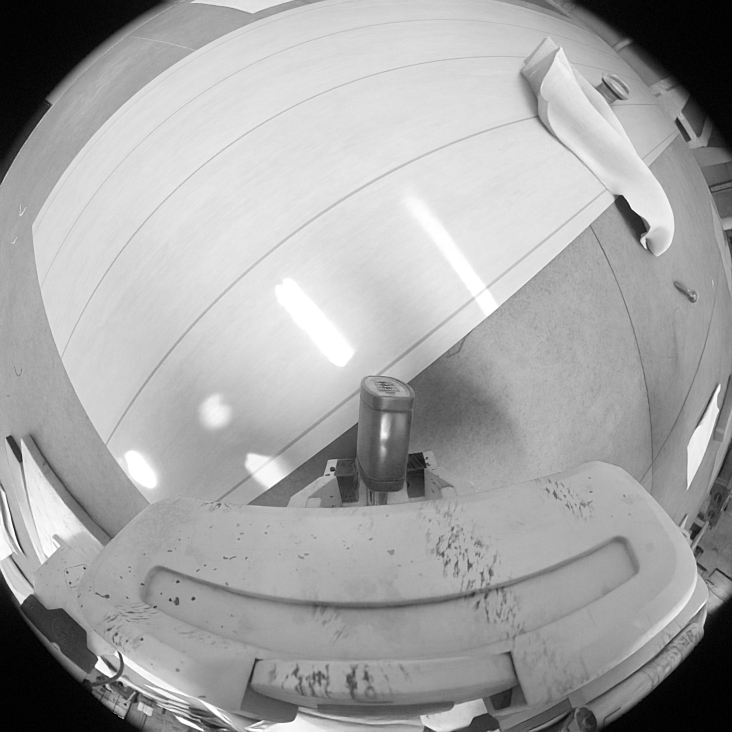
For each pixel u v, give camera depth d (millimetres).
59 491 125
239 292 133
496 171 135
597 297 159
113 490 144
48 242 98
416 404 155
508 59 112
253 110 112
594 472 70
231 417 143
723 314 211
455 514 71
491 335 154
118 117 85
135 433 137
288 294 136
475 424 161
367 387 110
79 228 105
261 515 78
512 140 131
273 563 58
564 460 176
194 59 84
